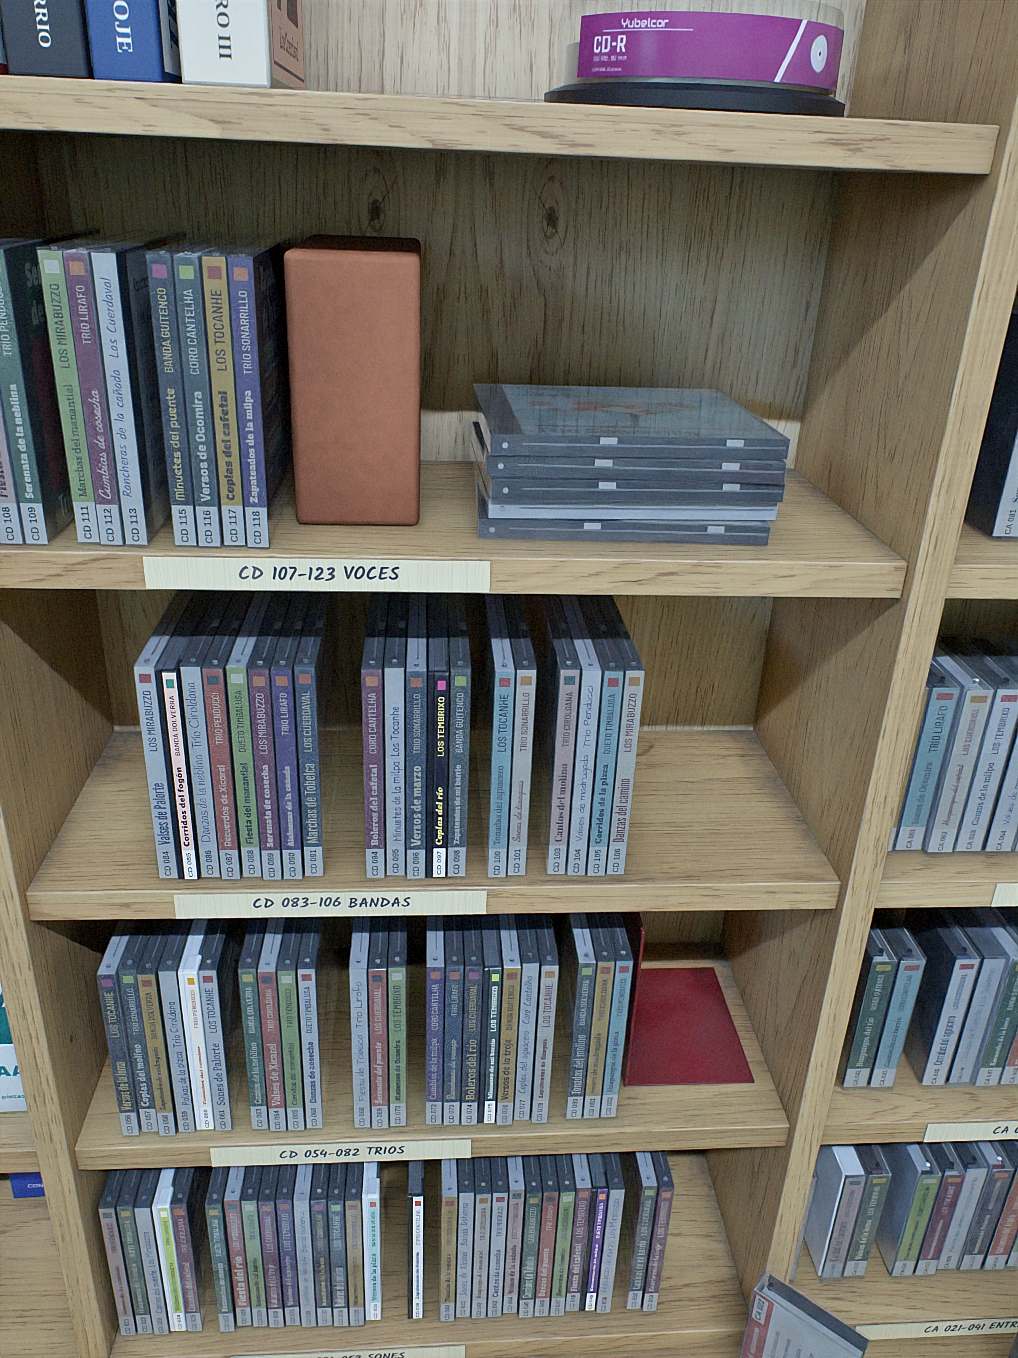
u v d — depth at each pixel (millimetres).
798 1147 661
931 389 484
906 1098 688
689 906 584
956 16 463
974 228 447
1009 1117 677
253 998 600
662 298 615
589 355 625
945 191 472
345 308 477
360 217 584
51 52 404
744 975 760
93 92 398
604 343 623
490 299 608
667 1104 675
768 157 425
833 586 508
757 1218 728
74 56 406
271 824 549
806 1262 783
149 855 581
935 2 482
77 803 624
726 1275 771
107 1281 696
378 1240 694
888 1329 746
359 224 586
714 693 729
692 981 777
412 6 544
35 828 563
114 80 411
